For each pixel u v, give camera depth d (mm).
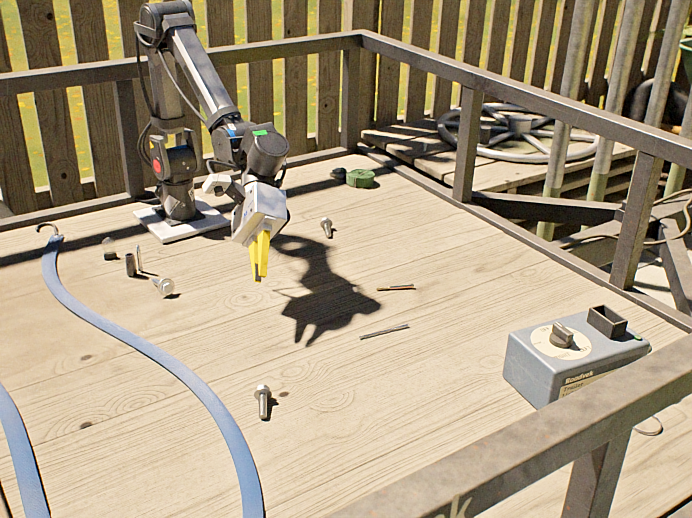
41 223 1558
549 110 1407
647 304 1337
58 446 1007
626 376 668
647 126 1273
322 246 1522
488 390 1129
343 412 1077
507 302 1354
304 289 1369
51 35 1968
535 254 1512
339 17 2436
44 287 1350
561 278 1434
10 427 1025
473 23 2768
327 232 1551
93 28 2020
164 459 991
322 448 1012
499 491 570
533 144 2509
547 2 2936
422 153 2443
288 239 1545
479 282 1410
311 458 995
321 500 934
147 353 1179
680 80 3609
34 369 1145
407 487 546
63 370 1144
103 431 1034
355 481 963
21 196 2101
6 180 2059
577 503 708
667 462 1010
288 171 1853
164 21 1340
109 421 1052
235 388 1122
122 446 1010
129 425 1046
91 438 1022
